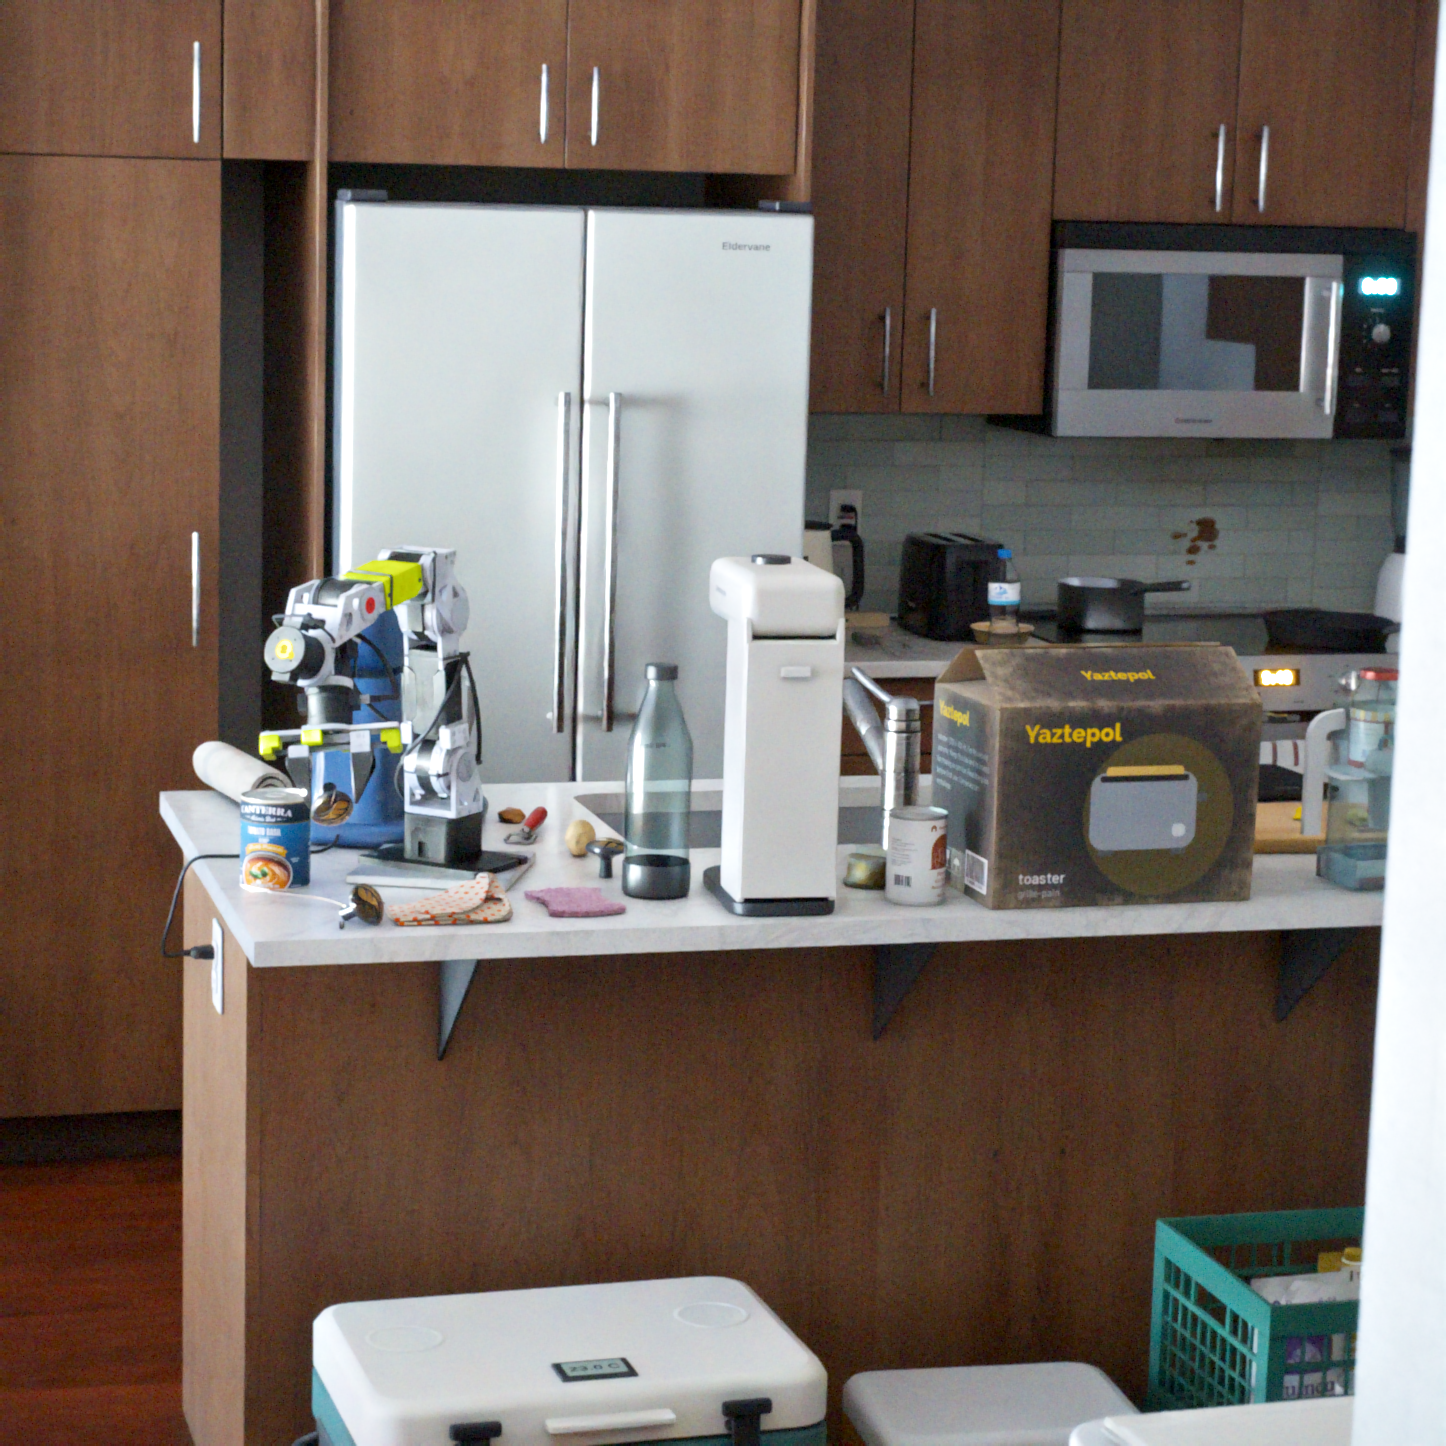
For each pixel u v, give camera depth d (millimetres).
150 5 5681
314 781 4370
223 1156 4347
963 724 4167
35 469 5756
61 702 5835
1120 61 6480
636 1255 4311
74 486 5779
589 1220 4286
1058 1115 4444
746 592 3957
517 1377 3808
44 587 5794
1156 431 6554
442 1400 3734
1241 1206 4542
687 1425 3813
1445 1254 2025
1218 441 7021
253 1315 4183
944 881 4127
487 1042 4208
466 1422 3731
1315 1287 4173
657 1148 4295
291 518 6129
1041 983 4405
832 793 4009
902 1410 4110
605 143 5935
